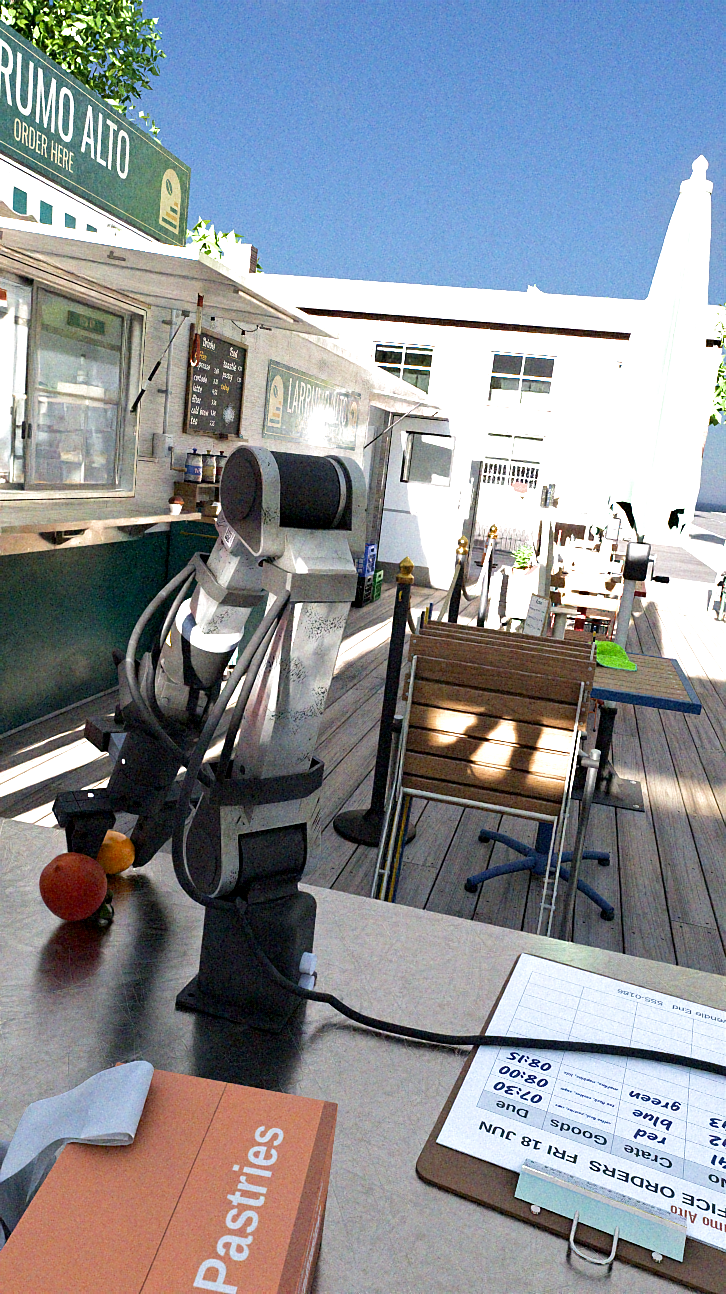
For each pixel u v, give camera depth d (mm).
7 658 3821
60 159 3713
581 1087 689
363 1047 714
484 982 824
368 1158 601
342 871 3022
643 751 4762
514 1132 634
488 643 2174
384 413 9978
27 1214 426
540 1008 785
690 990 850
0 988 736
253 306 3638
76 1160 461
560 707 2084
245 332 5723
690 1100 688
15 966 768
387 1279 514
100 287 3972
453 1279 518
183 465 5160
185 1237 424
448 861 3159
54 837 1015
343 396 8010
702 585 14086
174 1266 409
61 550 4090
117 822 3170
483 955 870
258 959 709
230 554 713
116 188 4140
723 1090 704
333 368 7628
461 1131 629
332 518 685
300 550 652
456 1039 724
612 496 3725
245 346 5690
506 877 3086
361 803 3601
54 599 4096
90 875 815
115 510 4117
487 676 2112
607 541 6648
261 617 5432
